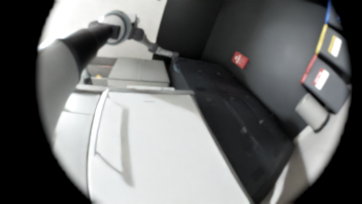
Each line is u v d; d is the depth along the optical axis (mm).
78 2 789
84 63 187
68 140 174
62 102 90
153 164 278
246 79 1475
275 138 706
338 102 248
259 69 1284
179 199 192
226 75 1611
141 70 1289
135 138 334
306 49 693
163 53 920
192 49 2429
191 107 604
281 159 500
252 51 1388
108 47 1625
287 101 901
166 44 2124
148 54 2093
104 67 1098
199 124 514
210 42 2336
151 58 2173
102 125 304
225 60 1897
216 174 304
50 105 55
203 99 898
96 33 257
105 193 112
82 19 1034
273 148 598
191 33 2181
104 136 275
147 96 552
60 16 657
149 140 353
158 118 461
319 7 403
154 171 257
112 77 966
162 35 1976
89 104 365
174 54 925
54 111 63
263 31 1201
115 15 448
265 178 367
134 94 525
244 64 1475
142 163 265
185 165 313
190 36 2216
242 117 850
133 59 1455
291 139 729
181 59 1525
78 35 159
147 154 301
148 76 1237
